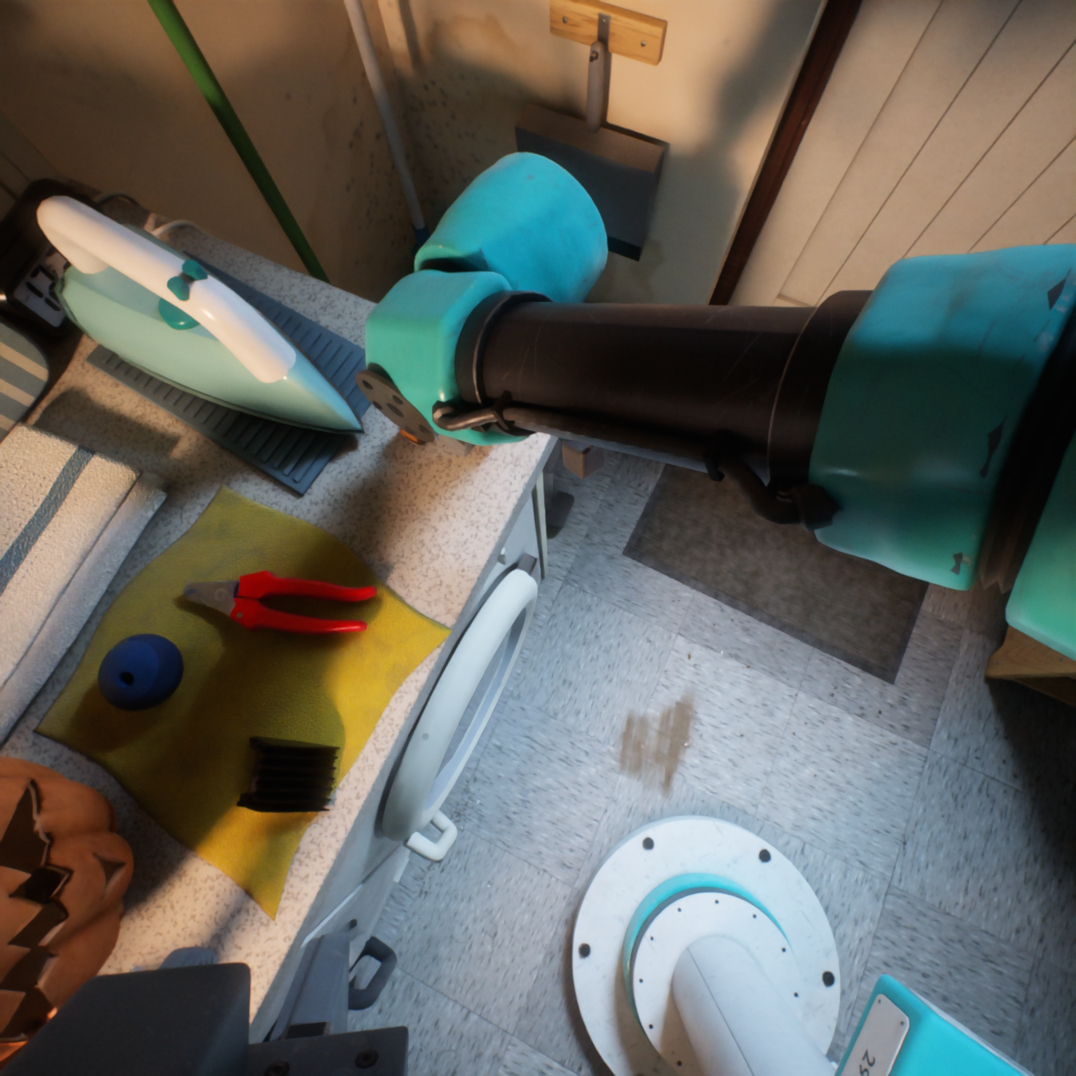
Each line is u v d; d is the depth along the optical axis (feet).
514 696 4.358
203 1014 0.329
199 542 1.616
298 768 1.385
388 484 1.646
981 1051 1.470
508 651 3.436
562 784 4.180
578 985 3.708
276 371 1.455
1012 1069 1.466
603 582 4.569
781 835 4.038
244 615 1.507
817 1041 3.582
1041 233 3.195
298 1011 0.454
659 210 3.378
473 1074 3.728
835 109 3.057
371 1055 0.385
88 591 1.535
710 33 2.452
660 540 4.621
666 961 3.463
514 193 0.898
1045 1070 3.625
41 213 1.356
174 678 1.428
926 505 0.395
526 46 2.854
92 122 2.030
